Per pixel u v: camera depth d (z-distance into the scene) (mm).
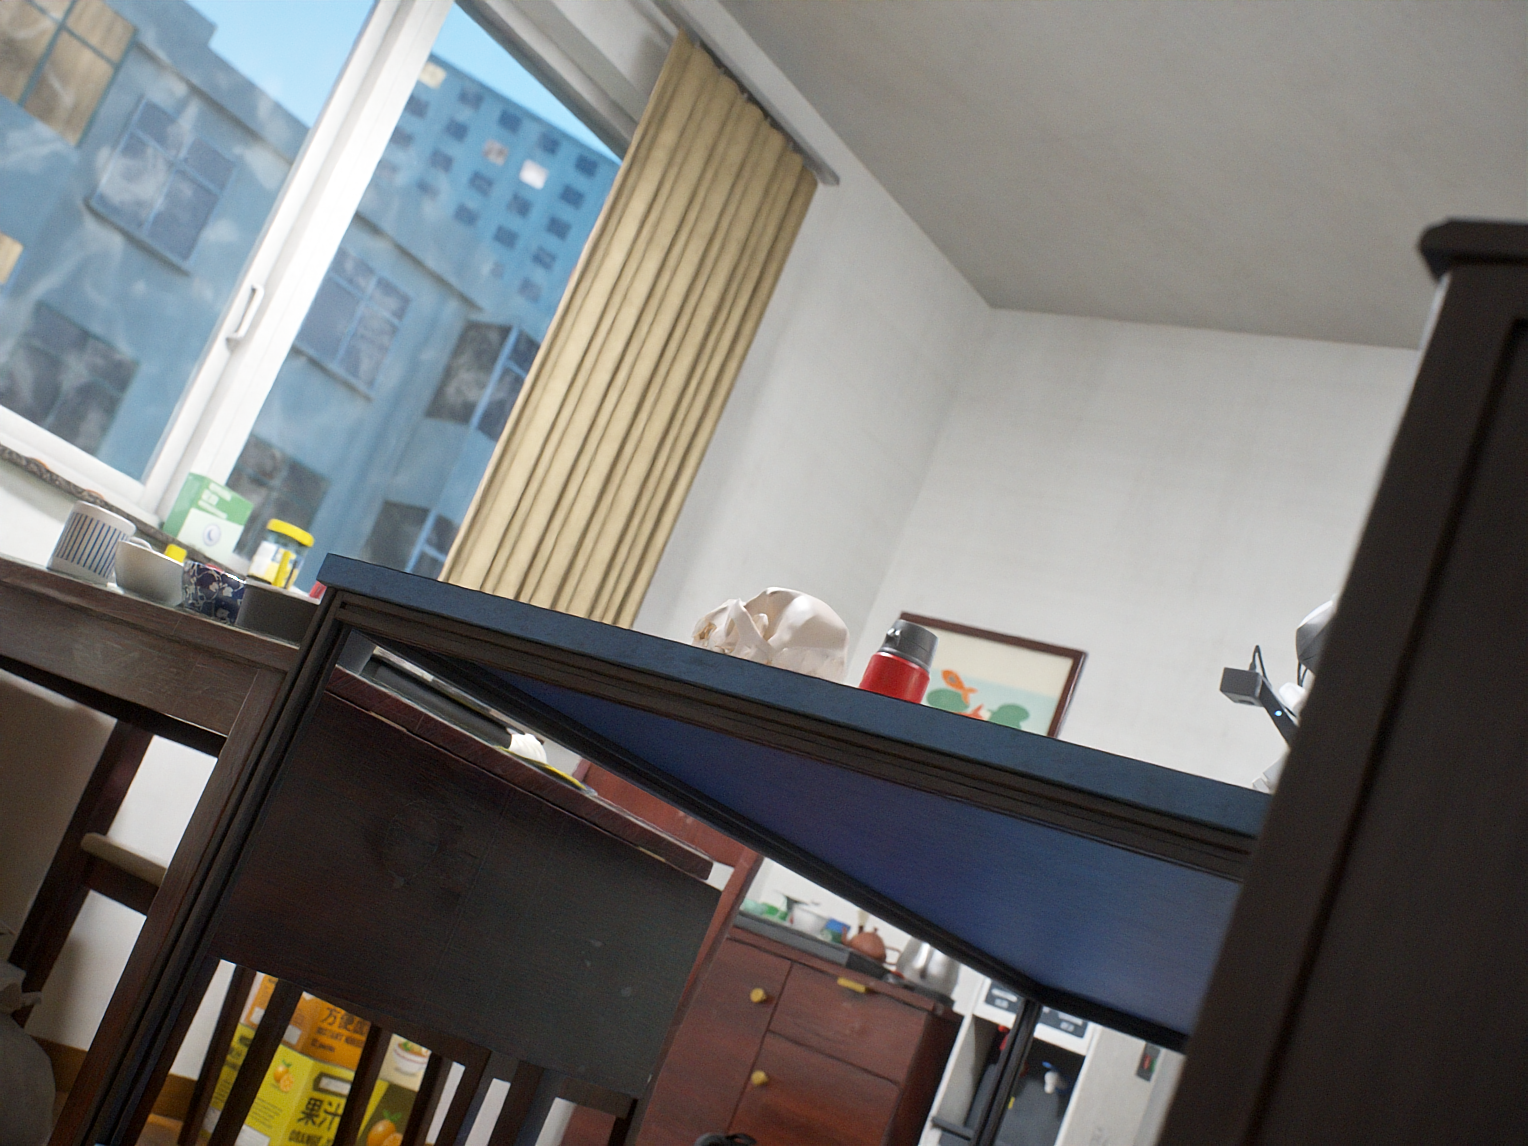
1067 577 4974
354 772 2161
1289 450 4780
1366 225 4240
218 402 3730
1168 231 4619
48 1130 2778
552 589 4152
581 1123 4562
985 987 4237
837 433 5015
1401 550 770
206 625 2241
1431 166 3923
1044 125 4371
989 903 2435
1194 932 1965
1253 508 4769
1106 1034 4080
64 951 3524
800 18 4341
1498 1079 682
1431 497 772
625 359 4229
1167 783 1426
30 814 3426
